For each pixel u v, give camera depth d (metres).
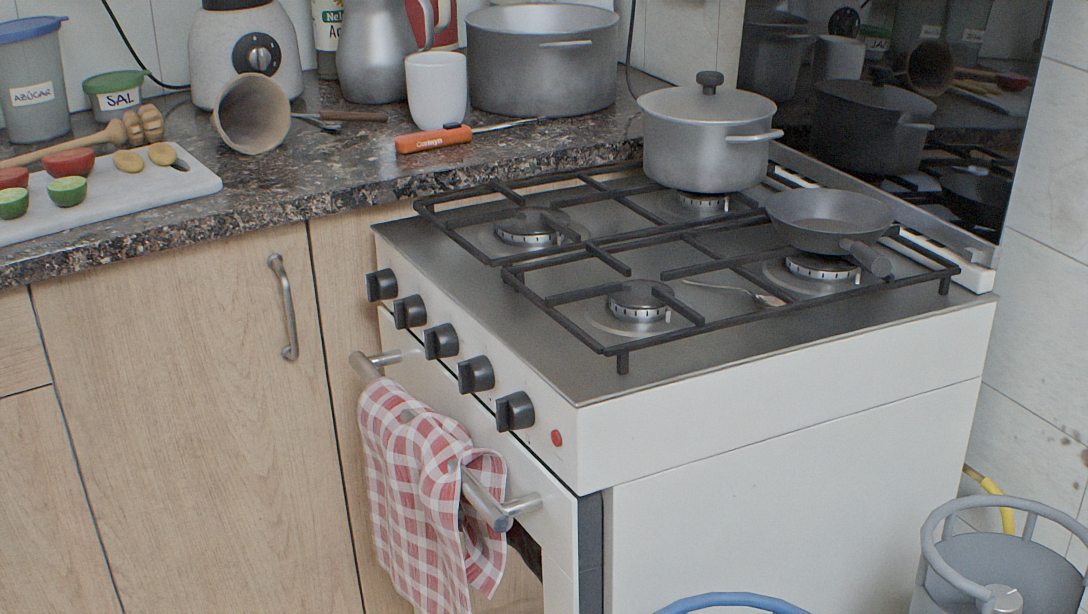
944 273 1.251
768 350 1.143
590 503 1.146
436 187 1.402
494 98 1.563
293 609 1.697
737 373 1.133
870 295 1.260
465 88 1.503
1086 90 1.132
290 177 1.367
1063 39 1.131
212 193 1.323
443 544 1.271
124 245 1.227
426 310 1.307
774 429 1.207
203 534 1.541
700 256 1.324
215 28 1.509
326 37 1.687
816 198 1.313
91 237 1.216
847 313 1.220
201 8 1.531
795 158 1.471
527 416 1.133
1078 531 1.213
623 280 1.262
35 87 1.454
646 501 1.165
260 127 1.484
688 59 1.689
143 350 1.349
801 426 1.227
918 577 1.200
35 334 1.260
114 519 1.452
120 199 1.281
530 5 1.652
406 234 1.351
